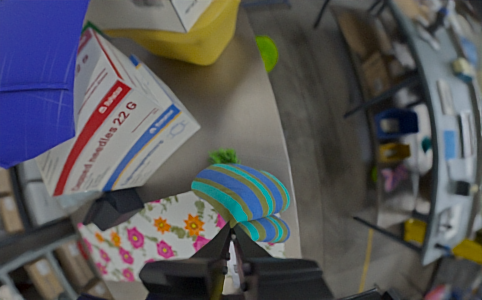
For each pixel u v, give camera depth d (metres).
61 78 0.051
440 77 0.258
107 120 0.108
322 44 0.909
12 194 0.435
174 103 0.161
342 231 1.392
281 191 0.206
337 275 1.544
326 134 1.164
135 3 0.066
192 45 0.159
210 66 0.233
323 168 1.247
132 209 0.275
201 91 0.249
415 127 0.679
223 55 0.224
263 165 0.281
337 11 0.572
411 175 0.901
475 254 0.414
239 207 0.128
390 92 0.554
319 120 1.136
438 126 0.339
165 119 0.176
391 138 0.848
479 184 0.328
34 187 0.629
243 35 0.208
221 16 0.114
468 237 0.427
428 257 0.513
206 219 0.317
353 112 0.957
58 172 0.103
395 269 1.490
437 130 0.349
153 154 0.235
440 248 0.453
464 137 0.298
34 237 0.769
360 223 1.239
